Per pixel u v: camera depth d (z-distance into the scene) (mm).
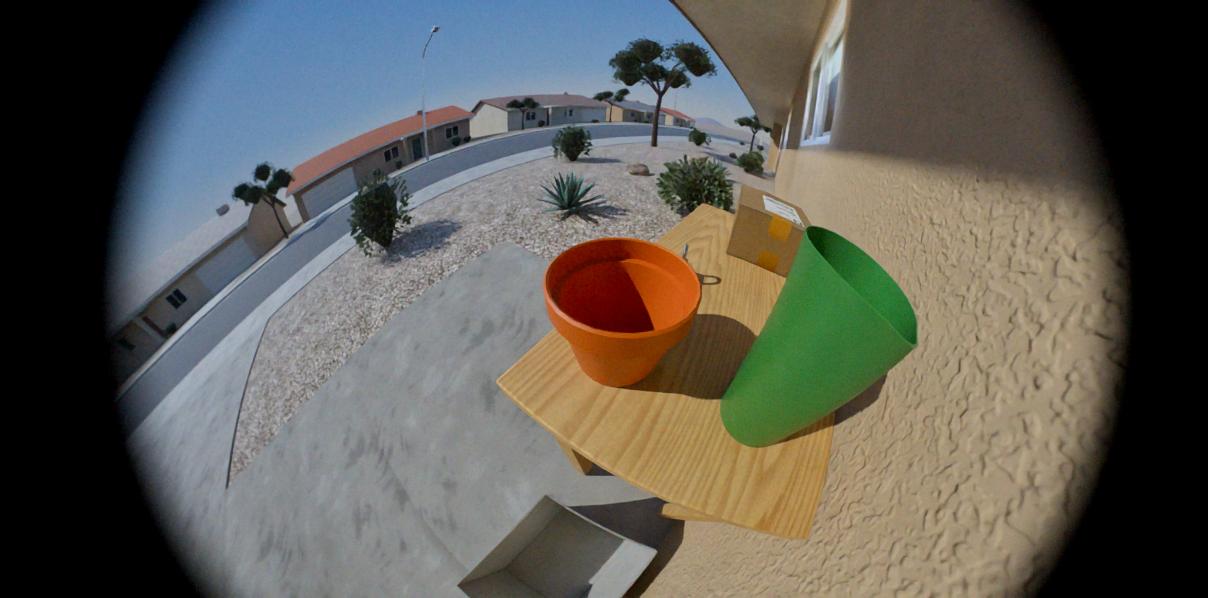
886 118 171
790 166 2214
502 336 1214
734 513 163
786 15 553
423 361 1016
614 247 299
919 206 129
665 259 288
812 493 156
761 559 149
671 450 230
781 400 162
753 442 211
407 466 581
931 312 102
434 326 1204
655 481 202
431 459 653
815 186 867
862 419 173
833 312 108
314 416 475
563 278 274
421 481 557
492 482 662
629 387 290
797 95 2025
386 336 1078
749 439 213
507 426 863
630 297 328
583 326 190
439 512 482
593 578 404
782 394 160
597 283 312
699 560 271
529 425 884
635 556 405
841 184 496
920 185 119
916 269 141
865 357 90
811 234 163
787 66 1511
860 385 96
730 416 234
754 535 215
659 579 300
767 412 179
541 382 285
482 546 430
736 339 351
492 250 1818
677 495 188
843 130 445
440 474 617
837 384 113
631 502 672
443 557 329
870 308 82
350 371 809
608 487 718
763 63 1766
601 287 318
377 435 622
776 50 1224
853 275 163
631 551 454
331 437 464
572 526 576
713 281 454
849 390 104
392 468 539
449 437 760
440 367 1014
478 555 393
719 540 288
